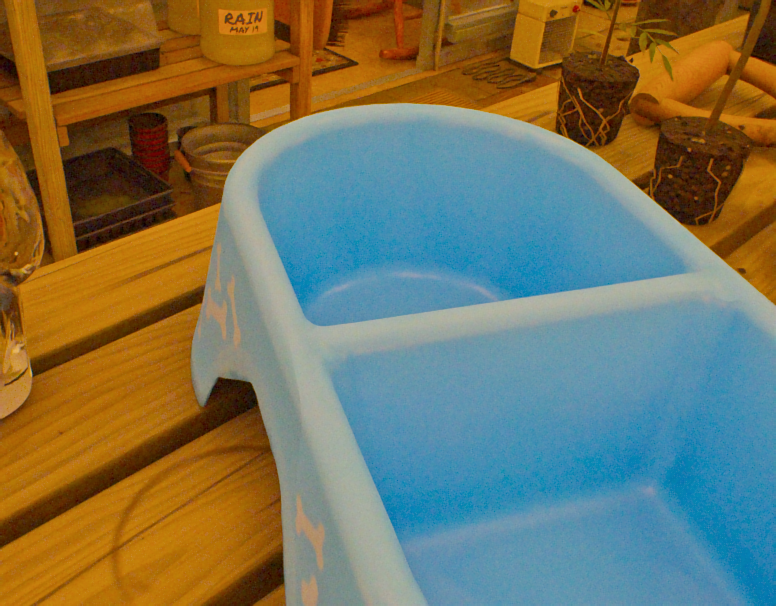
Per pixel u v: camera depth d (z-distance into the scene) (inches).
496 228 14.39
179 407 12.24
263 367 9.19
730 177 17.21
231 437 11.83
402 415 9.38
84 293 14.33
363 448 9.40
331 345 8.67
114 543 10.22
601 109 20.20
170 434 11.90
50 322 13.61
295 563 8.06
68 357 13.33
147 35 64.42
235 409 12.70
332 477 7.20
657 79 22.17
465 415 9.70
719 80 25.80
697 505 10.64
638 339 10.09
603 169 12.56
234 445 11.71
